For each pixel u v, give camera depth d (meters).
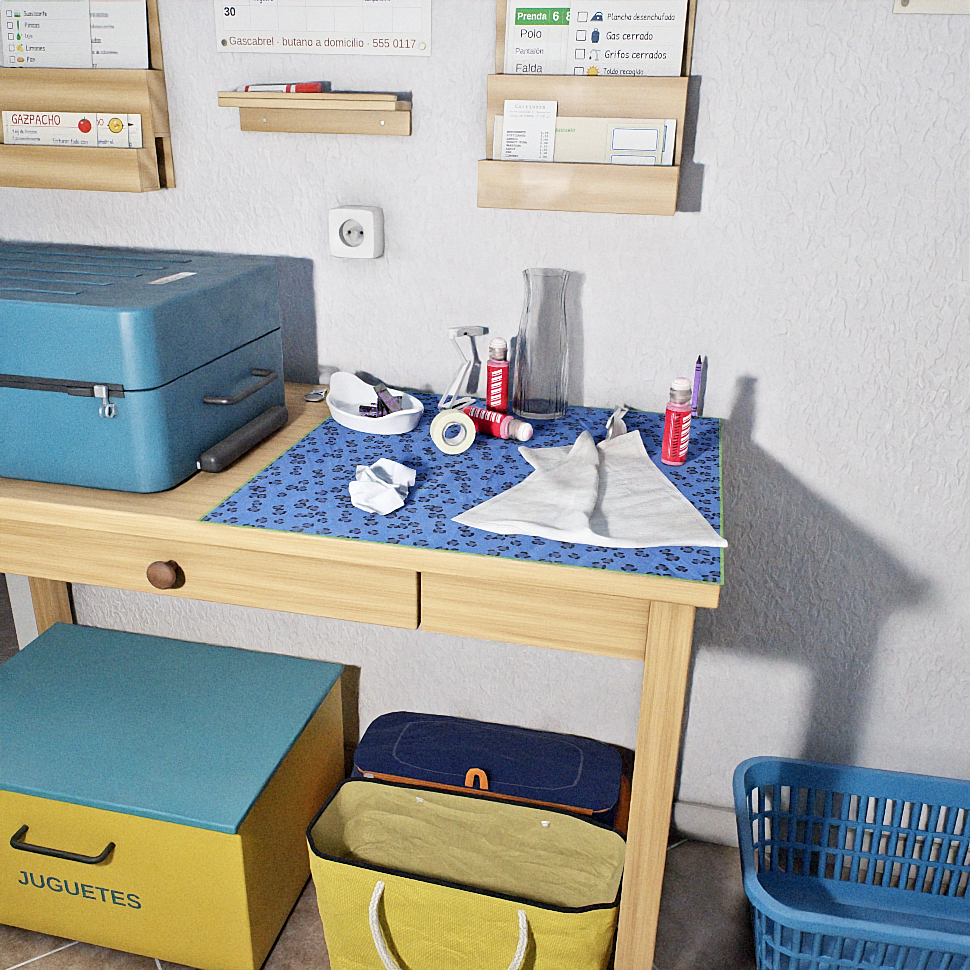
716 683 1.551
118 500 1.051
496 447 1.234
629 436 1.211
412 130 1.338
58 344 1.007
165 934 1.372
